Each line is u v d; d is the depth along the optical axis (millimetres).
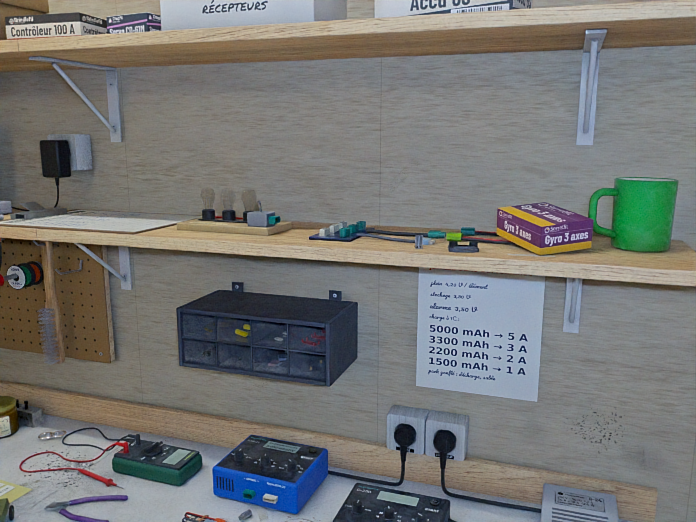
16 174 1343
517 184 1009
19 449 1255
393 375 1143
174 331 1284
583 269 761
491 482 1091
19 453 1239
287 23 826
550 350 1041
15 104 1309
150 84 1195
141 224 1062
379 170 1080
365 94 1063
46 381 1426
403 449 1097
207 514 1041
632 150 946
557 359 1040
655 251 829
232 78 1138
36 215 1144
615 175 960
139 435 1201
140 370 1332
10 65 1163
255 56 1023
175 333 1284
